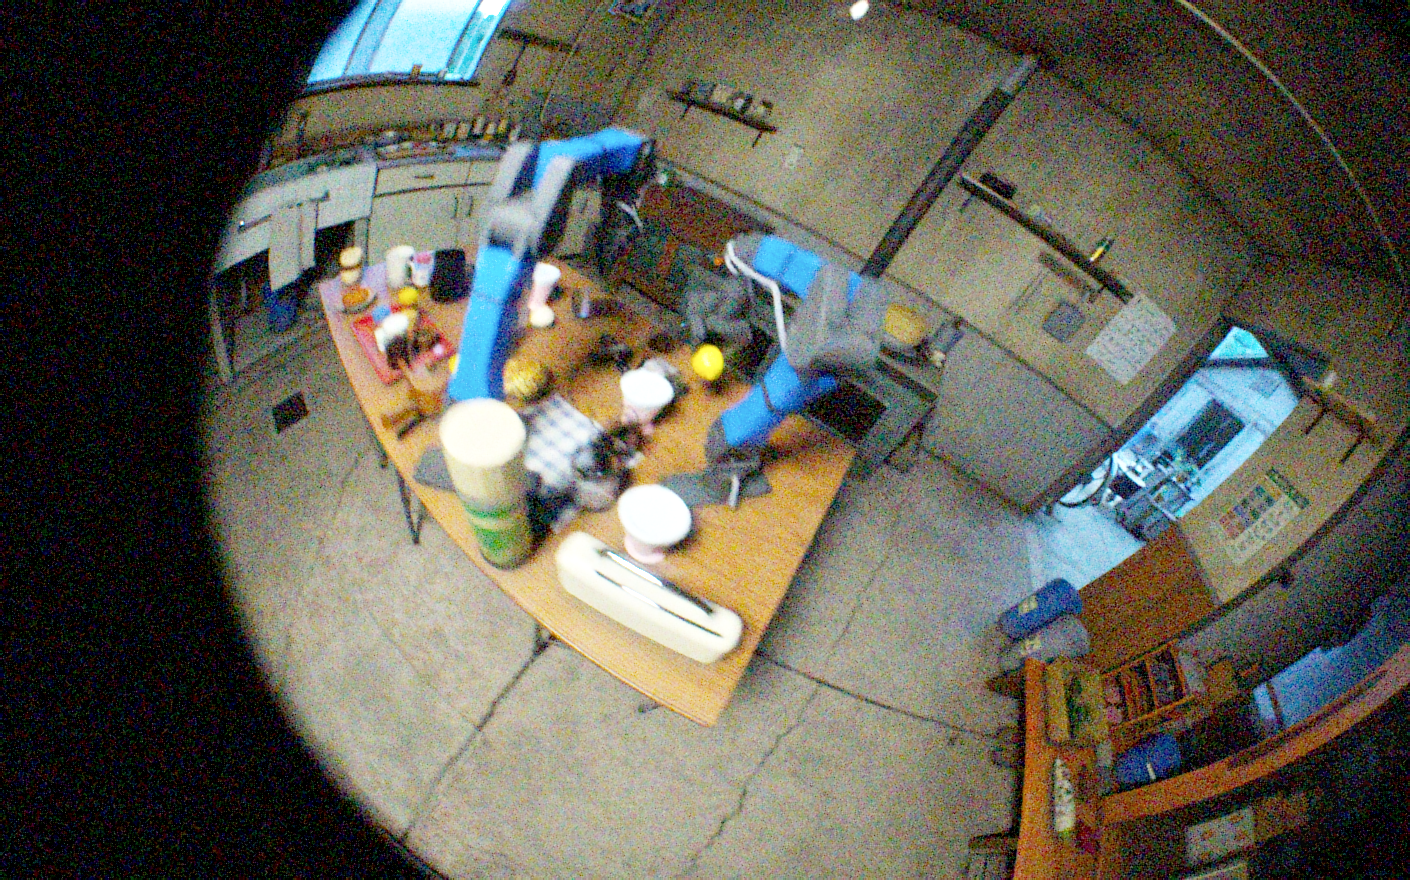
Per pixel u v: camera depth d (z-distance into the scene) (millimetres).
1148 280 1825
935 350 2173
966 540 2058
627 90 1836
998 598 1786
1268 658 1183
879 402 1763
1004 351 2226
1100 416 2258
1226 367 6422
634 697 723
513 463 264
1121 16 678
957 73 1538
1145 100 1138
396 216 743
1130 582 1410
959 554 1929
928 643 1368
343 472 500
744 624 472
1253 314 1470
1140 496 3618
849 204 2029
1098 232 1789
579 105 1612
